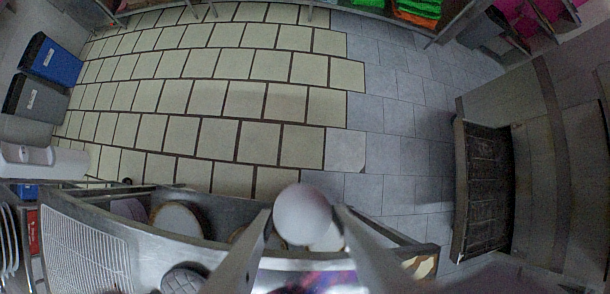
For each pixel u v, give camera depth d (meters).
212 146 1.150
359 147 1.262
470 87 1.543
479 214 0.762
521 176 0.633
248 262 0.057
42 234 0.167
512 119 0.715
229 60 1.272
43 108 0.709
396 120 1.336
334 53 1.381
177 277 0.218
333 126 1.268
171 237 0.259
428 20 1.192
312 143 1.230
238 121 1.200
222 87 1.229
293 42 1.359
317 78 1.321
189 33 1.282
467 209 0.757
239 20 1.352
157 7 1.066
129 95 1.126
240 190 1.124
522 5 0.930
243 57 1.289
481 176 0.804
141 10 1.044
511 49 1.592
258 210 0.820
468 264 1.194
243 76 1.261
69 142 0.956
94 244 0.203
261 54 1.309
